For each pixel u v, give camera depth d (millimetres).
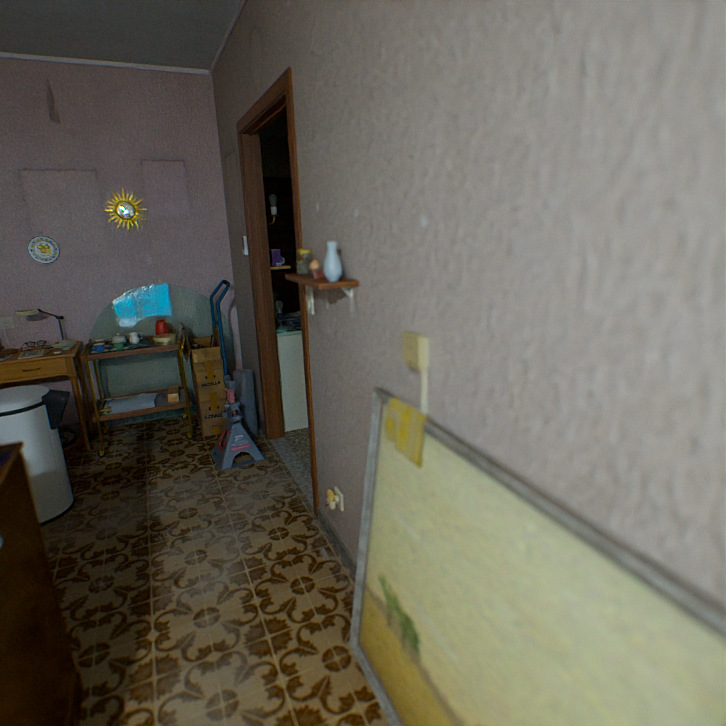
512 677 1017
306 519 2533
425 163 1172
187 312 3864
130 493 2846
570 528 854
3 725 993
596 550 816
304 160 1964
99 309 3606
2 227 3254
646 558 745
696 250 630
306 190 1994
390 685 1523
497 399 1048
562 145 799
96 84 3274
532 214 880
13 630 1124
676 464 696
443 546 1242
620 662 785
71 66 3197
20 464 1364
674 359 677
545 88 814
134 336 3458
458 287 1120
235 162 3213
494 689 1070
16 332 3430
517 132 885
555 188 824
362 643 1714
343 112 1558
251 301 3384
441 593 1254
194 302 3867
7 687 1042
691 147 618
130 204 3512
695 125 610
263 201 3073
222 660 1728
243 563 2220
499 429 1056
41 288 3427
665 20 625
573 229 802
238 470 3068
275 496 2759
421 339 1256
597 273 772
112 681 1663
